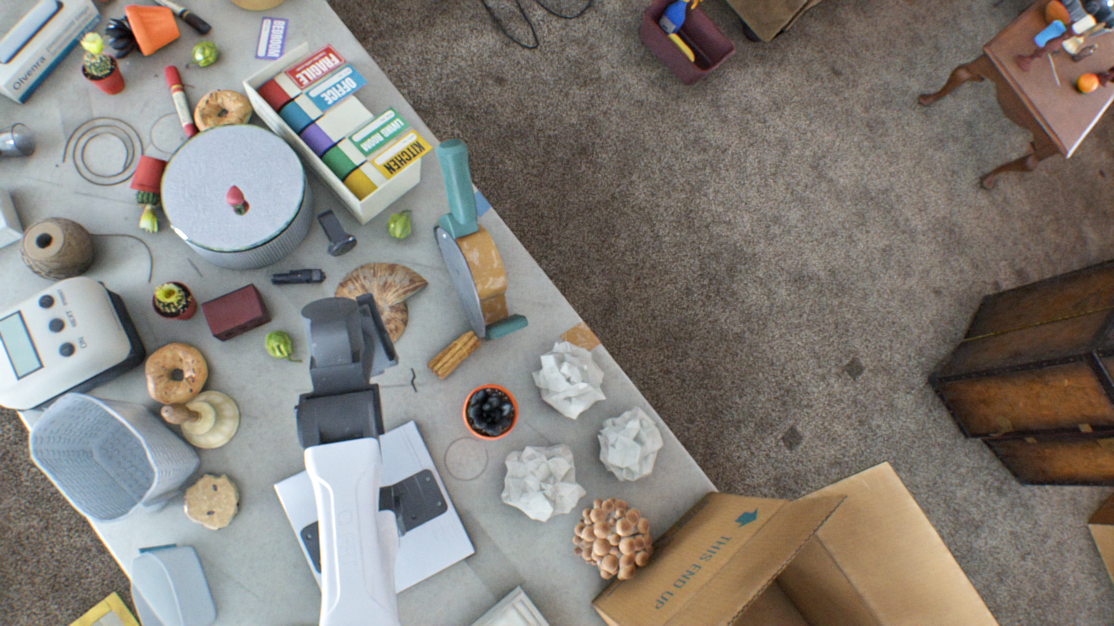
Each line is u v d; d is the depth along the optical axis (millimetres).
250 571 752
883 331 2032
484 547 836
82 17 835
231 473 776
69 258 730
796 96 2191
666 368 1782
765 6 1999
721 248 1940
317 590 768
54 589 1252
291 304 851
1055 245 2401
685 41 2107
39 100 822
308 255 874
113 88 837
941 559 658
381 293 870
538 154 1853
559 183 1843
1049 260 2365
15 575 1237
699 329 1843
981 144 2423
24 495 1282
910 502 657
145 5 900
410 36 1842
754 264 1958
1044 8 2200
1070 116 2049
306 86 870
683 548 811
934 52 2499
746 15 2083
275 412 810
